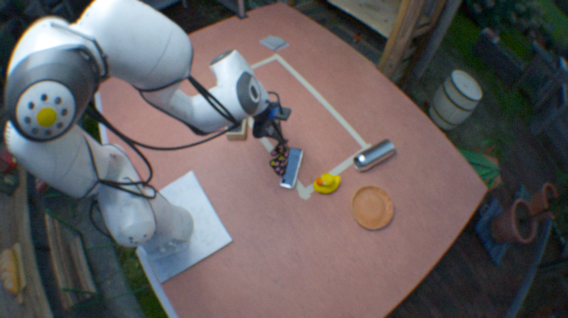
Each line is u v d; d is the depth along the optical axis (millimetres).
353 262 718
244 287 681
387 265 709
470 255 1459
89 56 181
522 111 2205
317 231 766
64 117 171
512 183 1739
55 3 3206
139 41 232
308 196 821
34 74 126
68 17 3337
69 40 165
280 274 703
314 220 783
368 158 816
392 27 1111
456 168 874
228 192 823
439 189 831
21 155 186
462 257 1458
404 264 708
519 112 2215
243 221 779
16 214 813
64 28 165
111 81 1093
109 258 1434
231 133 879
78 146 273
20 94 120
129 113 983
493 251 1352
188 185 813
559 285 1143
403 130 953
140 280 1385
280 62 1120
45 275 1273
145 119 965
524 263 1354
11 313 535
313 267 713
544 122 1841
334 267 712
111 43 207
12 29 2914
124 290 1337
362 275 698
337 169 867
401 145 919
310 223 779
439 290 1359
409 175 858
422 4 778
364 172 863
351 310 646
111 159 381
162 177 843
